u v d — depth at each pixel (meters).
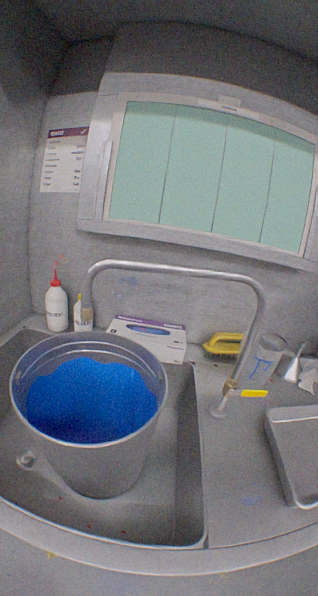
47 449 0.228
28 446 0.417
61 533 0.130
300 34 0.182
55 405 0.443
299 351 0.548
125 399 0.514
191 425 0.444
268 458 0.296
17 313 0.611
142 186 0.457
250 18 0.195
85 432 0.524
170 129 0.404
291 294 0.614
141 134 0.413
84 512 0.285
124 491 0.369
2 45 0.157
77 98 0.448
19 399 0.282
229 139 0.401
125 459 0.264
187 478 0.341
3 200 0.448
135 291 0.650
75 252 0.621
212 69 0.345
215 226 0.477
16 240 0.552
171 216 0.477
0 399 0.470
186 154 0.424
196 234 0.477
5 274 0.527
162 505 0.341
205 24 0.267
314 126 0.367
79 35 0.314
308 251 0.463
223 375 0.554
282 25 0.178
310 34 0.162
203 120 0.390
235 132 0.393
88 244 0.609
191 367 0.591
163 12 0.232
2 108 0.300
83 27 0.276
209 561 0.111
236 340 0.684
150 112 0.391
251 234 0.475
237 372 0.374
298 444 0.315
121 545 0.135
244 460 0.298
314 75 0.293
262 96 0.360
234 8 0.173
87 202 0.498
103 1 0.170
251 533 0.150
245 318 0.654
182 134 0.407
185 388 0.620
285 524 0.150
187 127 0.400
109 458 0.238
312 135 0.361
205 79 0.360
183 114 0.388
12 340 0.547
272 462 0.286
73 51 0.368
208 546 0.138
